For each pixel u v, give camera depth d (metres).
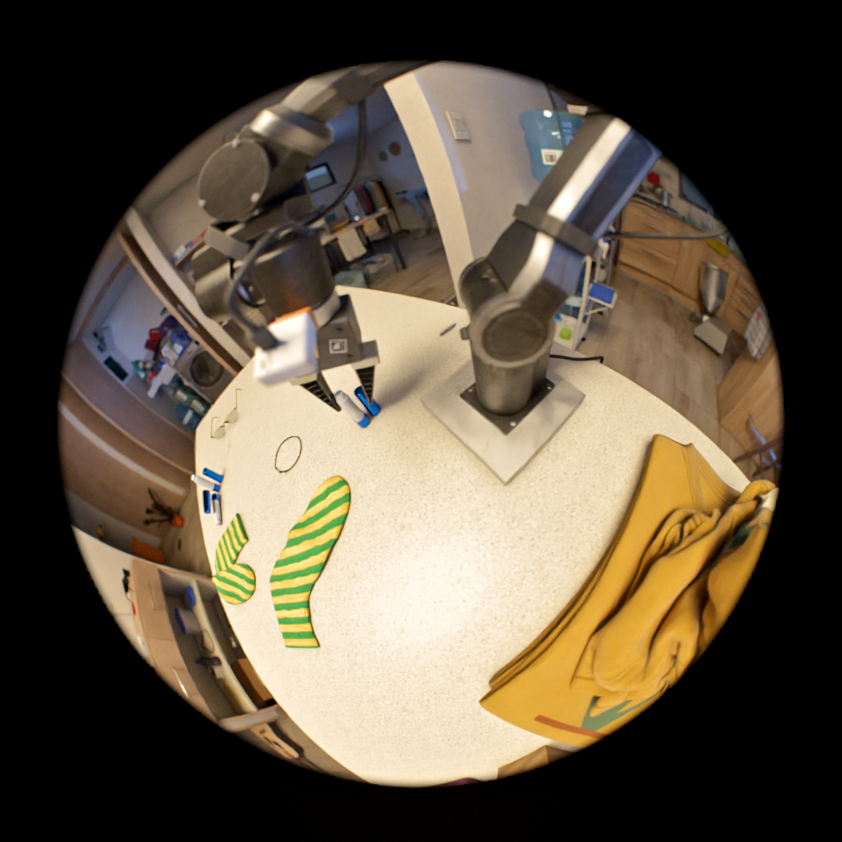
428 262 2.382
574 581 0.155
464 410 0.270
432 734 0.084
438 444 0.276
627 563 0.116
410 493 0.255
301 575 0.223
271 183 0.059
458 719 0.095
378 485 0.271
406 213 3.277
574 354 0.283
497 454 0.232
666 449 0.148
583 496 0.194
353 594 0.207
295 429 0.367
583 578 0.153
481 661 0.138
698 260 0.557
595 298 0.759
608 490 0.187
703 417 0.655
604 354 1.093
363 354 0.216
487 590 0.179
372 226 1.766
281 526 0.277
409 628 0.175
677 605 0.050
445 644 0.157
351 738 0.080
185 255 0.845
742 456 0.348
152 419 1.468
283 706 0.109
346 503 0.264
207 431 0.507
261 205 0.072
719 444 0.535
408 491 0.257
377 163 2.361
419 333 0.398
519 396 0.217
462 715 0.098
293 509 0.286
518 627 0.149
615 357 1.058
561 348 0.295
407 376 0.349
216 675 0.299
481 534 0.210
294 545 0.235
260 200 0.065
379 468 0.282
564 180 0.063
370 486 0.273
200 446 0.484
